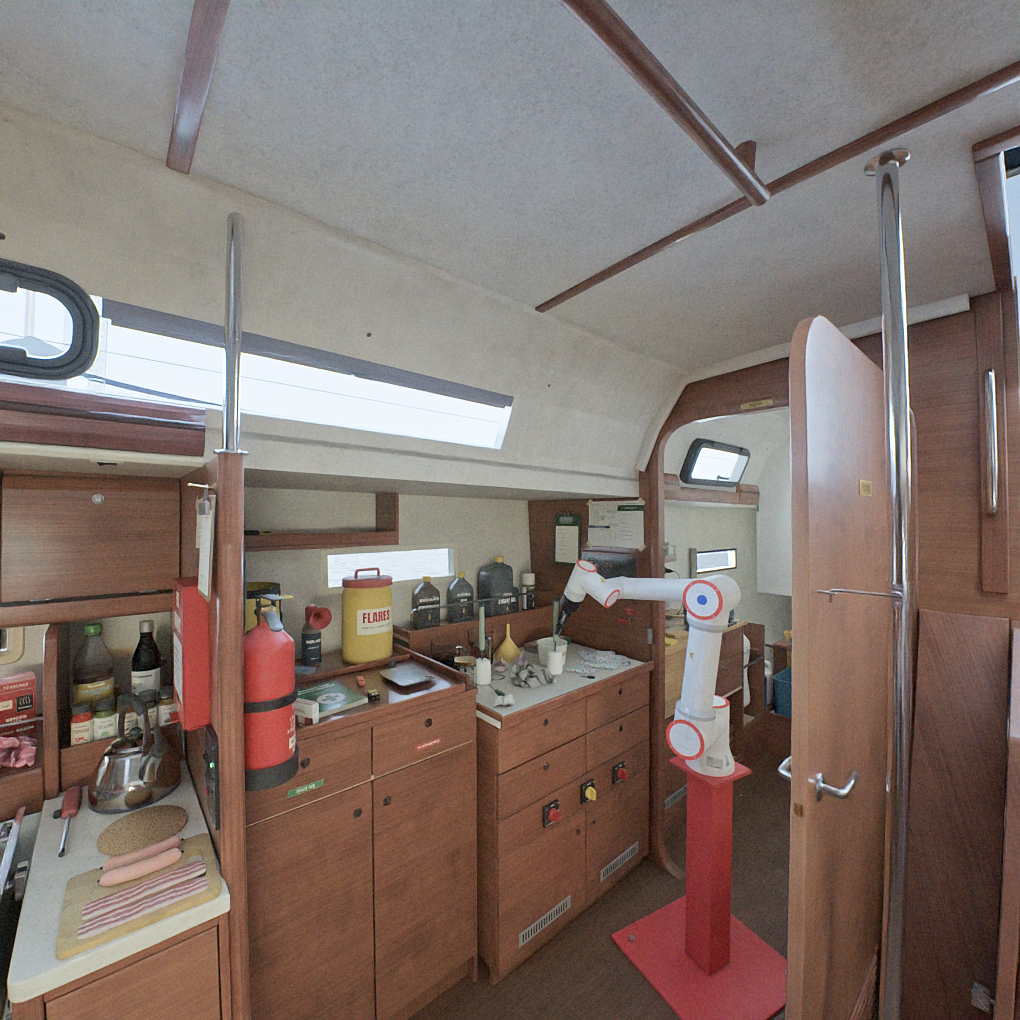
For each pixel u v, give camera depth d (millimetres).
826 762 850
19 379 863
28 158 656
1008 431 1183
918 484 1326
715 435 2313
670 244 988
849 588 957
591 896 1697
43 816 941
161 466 1005
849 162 766
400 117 671
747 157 725
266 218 845
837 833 901
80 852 842
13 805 961
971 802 1108
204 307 899
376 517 1980
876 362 1403
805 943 780
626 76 614
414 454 1303
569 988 1418
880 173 757
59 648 1069
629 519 2076
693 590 1360
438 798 1367
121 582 1190
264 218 844
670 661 2111
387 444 1249
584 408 1676
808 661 786
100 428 834
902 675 735
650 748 1971
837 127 695
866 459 1068
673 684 2126
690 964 1479
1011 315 1177
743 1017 1306
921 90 626
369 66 592
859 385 1038
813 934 808
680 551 3445
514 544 2493
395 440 1264
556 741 1583
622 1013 1339
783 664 3102
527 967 1490
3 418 749
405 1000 1283
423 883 1329
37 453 794
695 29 552
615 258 1051
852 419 991
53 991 626
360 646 1669
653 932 1603
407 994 1287
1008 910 872
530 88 631
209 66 572
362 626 1671
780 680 2859
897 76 607
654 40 566
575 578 1722
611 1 520
